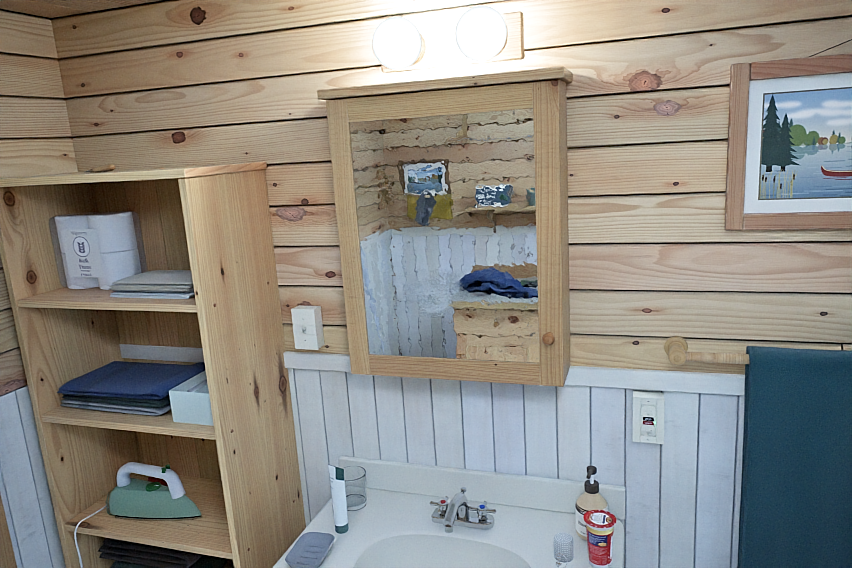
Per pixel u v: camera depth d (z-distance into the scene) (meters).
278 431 1.773
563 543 1.428
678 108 1.356
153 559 1.838
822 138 1.278
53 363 1.757
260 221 1.679
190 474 2.013
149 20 1.708
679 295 1.440
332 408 1.802
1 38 1.668
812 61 1.244
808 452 1.331
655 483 1.556
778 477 1.368
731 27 1.294
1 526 1.547
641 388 1.498
